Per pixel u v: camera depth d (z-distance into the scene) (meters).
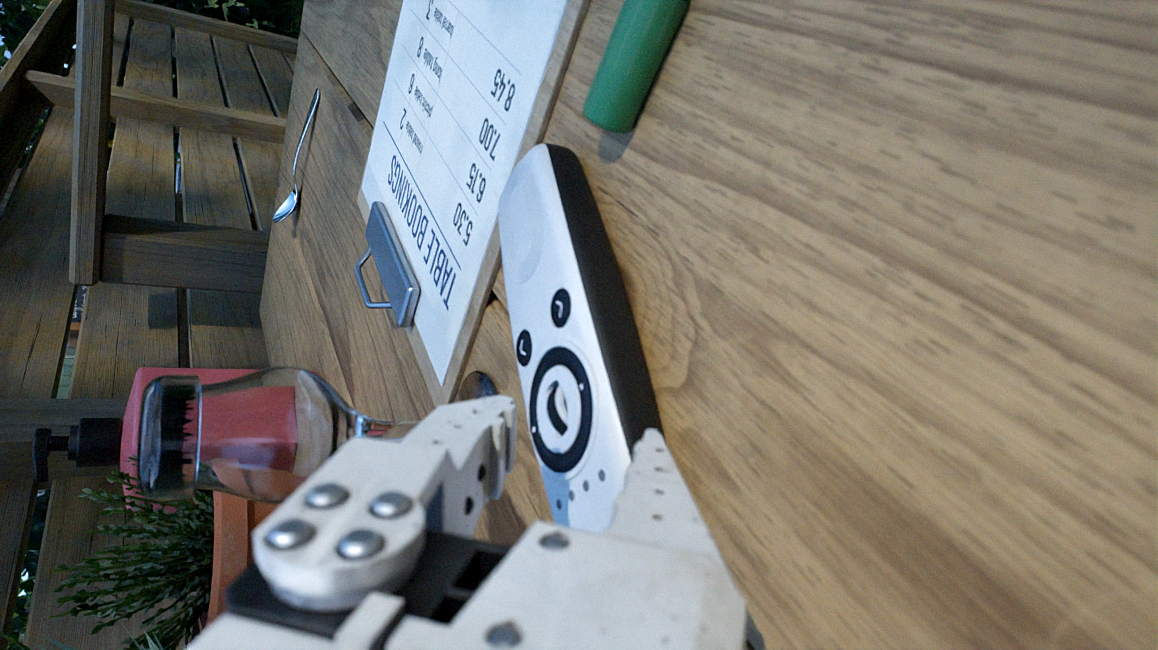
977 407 0.133
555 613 0.092
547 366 0.226
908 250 0.147
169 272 0.958
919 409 0.143
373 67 0.508
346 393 0.525
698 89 0.206
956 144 0.140
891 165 0.151
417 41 0.411
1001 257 0.131
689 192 0.207
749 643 0.185
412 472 0.116
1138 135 0.114
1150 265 0.112
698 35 0.208
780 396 0.173
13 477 0.716
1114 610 0.113
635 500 0.134
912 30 0.149
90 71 0.804
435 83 0.381
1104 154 0.118
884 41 0.155
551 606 0.093
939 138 0.143
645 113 0.227
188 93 2.043
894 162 0.151
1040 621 0.122
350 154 0.550
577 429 0.210
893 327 0.149
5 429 0.703
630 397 0.203
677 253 0.210
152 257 0.940
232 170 1.628
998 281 0.131
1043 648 0.121
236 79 2.339
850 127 0.161
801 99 0.173
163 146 1.628
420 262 0.385
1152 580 0.109
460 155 0.345
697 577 0.101
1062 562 0.120
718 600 0.100
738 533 0.183
